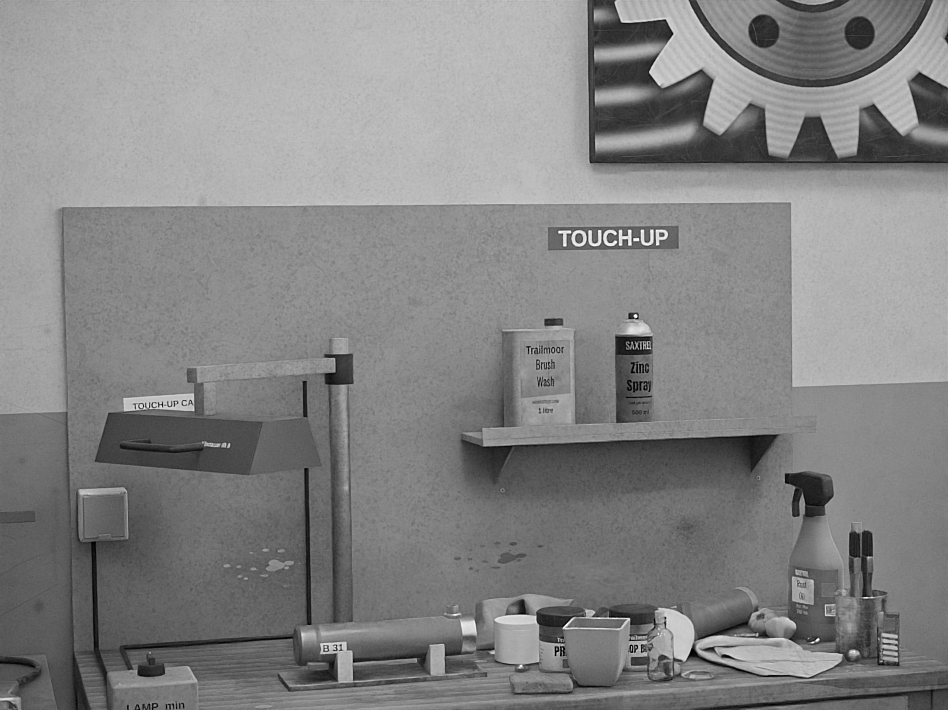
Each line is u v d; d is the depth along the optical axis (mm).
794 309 3369
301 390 3129
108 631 3062
